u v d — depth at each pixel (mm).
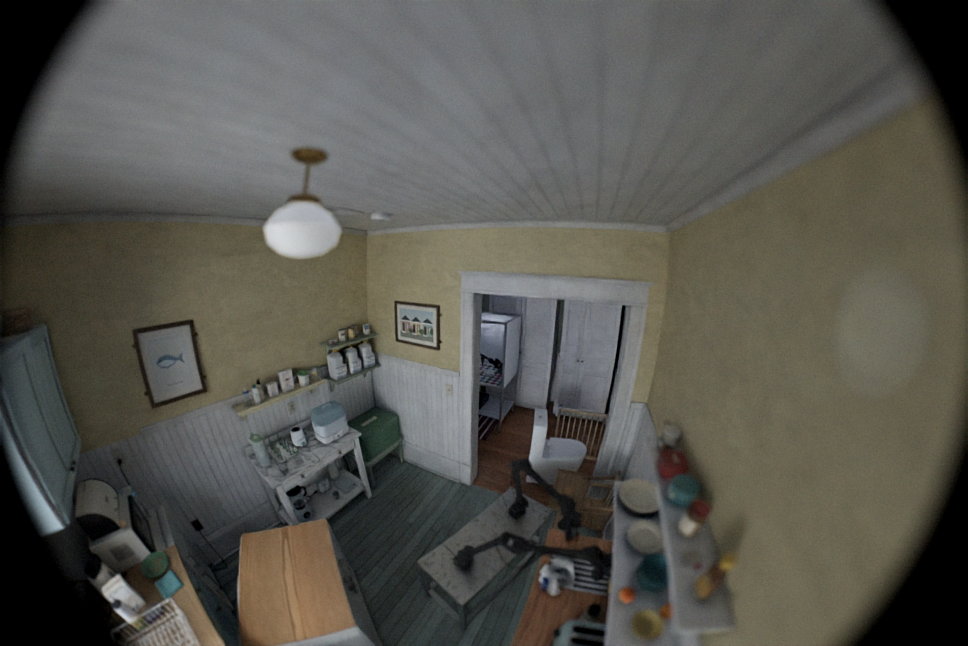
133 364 720
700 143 489
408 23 251
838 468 166
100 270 511
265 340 1688
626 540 771
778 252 464
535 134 627
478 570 1133
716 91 290
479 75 392
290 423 1879
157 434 804
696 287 1093
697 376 970
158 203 686
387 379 2797
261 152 581
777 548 220
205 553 821
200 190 726
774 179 439
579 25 244
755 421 488
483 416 4020
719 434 670
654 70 300
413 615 1056
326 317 2272
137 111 174
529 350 4128
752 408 519
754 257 590
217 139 427
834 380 239
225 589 705
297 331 1978
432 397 2565
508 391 4363
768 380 471
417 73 378
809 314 340
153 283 855
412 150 744
